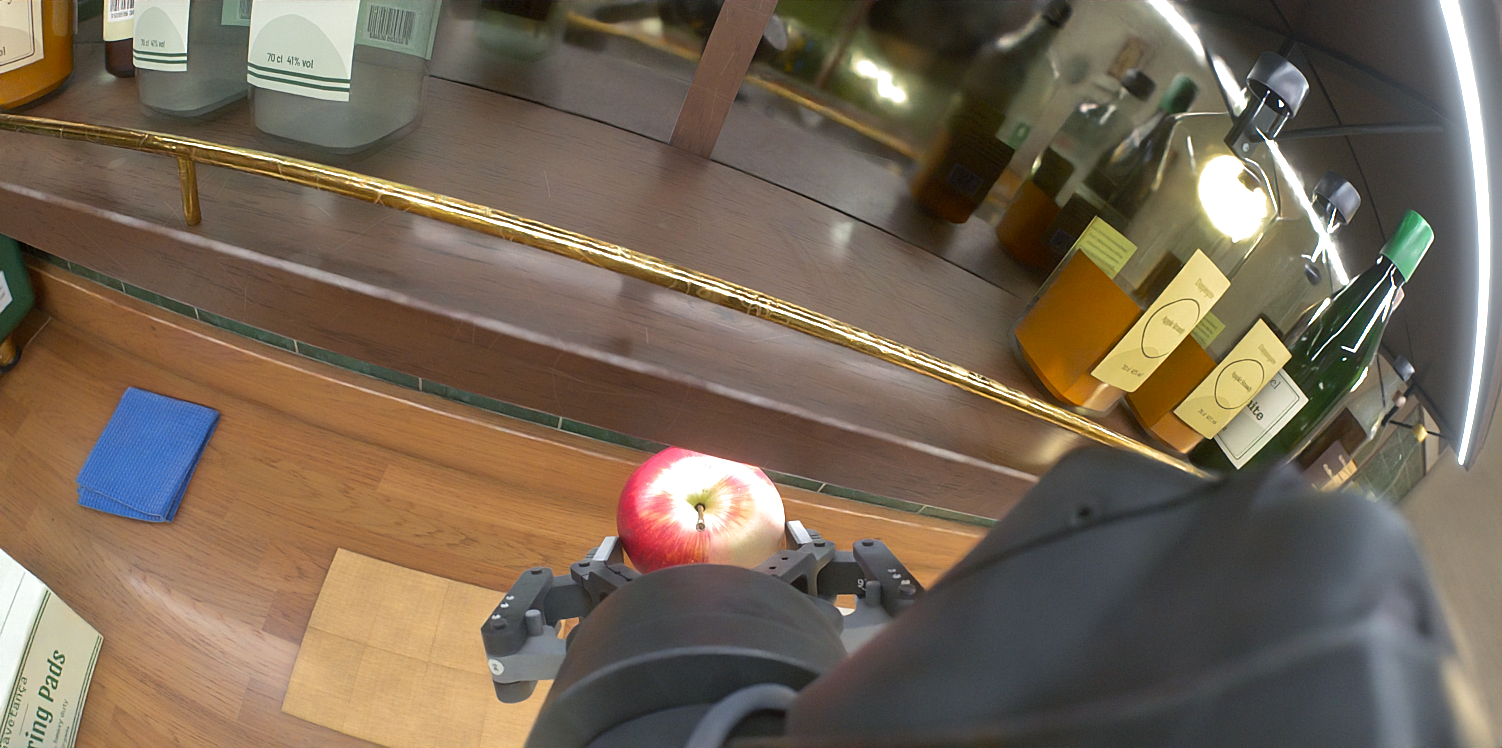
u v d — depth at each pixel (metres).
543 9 0.263
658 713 0.077
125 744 0.171
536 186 0.223
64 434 0.273
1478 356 0.217
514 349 0.160
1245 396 0.280
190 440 0.373
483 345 0.158
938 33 0.282
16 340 0.254
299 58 0.133
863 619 0.151
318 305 0.141
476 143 0.233
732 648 0.082
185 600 0.291
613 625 0.098
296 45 0.129
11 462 0.199
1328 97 0.255
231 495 0.379
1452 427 0.425
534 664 0.138
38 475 0.225
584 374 0.168
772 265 0.257
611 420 0.183
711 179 0.312
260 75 0.133
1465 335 0.240
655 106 0.314
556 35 0.276
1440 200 0.172
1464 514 0.697
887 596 0.151
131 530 0.288
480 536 0.492
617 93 0.306
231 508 0.372
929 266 0.367
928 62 0.296
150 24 0.100
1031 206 0.367
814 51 0.293
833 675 0.055
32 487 0.213
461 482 0.523
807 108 0.319
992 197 0.363
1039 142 0.331
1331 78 0.225
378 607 0.392
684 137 0.329
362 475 0.472
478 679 0.393
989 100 0.312
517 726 0.380
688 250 0.234
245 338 0.408
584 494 0.563
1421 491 0.931
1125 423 0.334
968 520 0.673
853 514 0.608
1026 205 0.366
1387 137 0.202
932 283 0.342
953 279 0.371
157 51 0.110
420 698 0.358
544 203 0.215
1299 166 0.312
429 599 0.421
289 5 0.117
